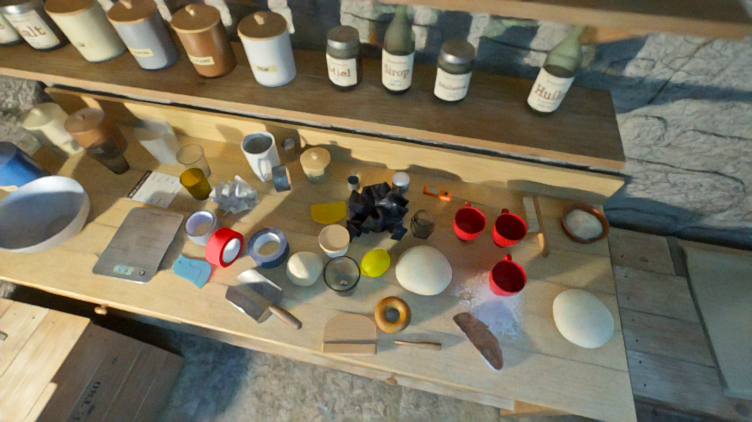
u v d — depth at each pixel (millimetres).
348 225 1152
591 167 1145
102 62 967
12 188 1209
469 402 1673
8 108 1315
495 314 1031
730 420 1509
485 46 884
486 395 1510
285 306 1047
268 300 1057
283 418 1641
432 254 1074
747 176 1050
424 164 1259
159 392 1621
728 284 1127
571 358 964
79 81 932
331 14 908
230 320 1025
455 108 857
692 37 773
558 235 1170
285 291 1072
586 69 882
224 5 951
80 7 861
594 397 913
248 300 1056
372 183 1290
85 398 1223
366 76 925
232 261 1109
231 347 1814
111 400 1342
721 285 1125
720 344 1026
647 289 1125
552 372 945
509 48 874
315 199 1253
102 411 1309
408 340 993
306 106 864
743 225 1226
